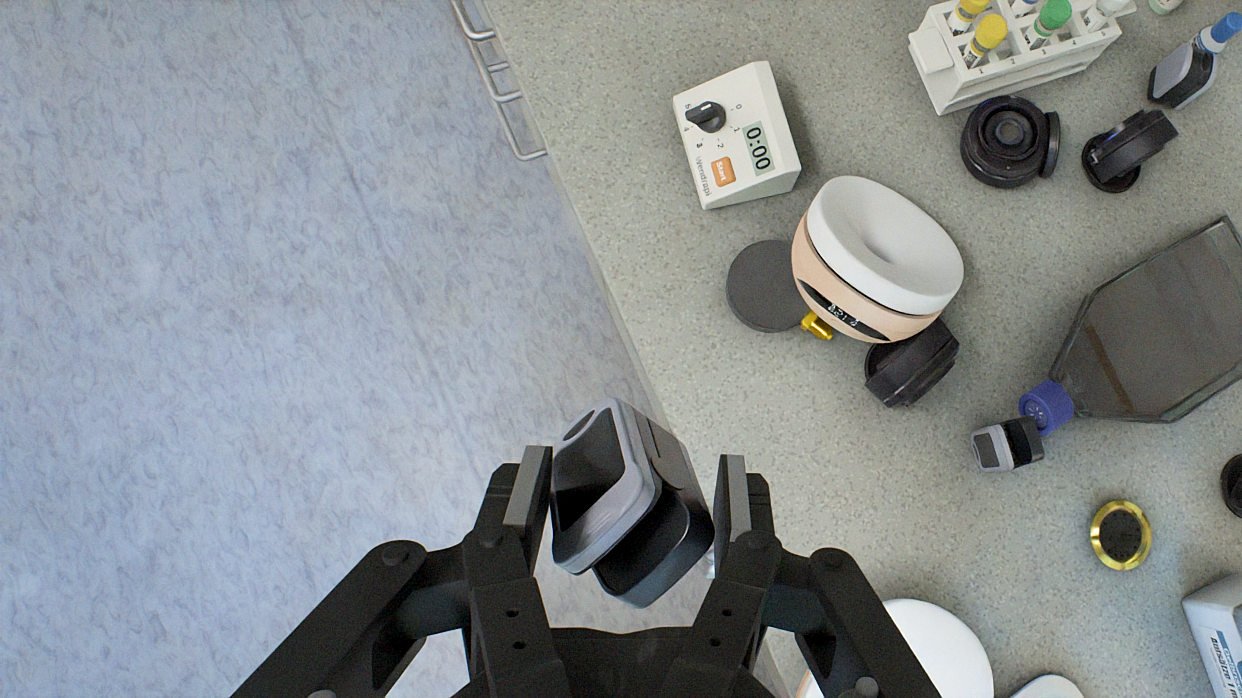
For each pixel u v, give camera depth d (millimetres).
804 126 665
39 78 1316
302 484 1297
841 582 215
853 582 216
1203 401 661
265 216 1359
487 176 1461
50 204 1286
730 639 185
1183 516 681
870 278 526
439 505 1340
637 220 616
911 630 545
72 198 1295
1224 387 669
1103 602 649
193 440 1272
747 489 243
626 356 1460
